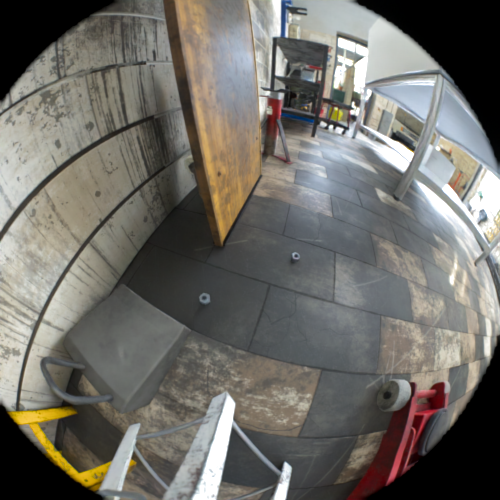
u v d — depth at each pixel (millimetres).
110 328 214
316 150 874
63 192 158
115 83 137
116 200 278
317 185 590
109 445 106
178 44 84
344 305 311
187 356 260
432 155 534
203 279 354
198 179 265
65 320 195
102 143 191
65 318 195
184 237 423
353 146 1153
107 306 246
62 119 96
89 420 131
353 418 158
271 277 357
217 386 229
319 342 270
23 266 107
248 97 312
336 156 854
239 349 270
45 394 92
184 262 379
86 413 140
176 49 91
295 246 407
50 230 152
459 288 267
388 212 526
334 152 904
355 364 231
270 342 277
